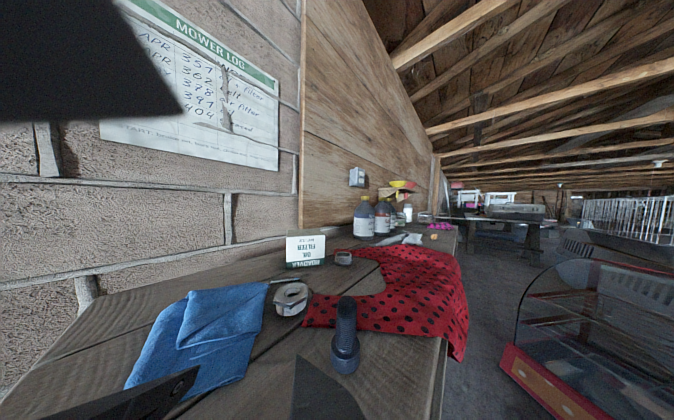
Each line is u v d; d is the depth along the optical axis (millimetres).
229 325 152
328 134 547
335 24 534
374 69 765
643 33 1271
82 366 119
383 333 155
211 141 334
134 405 51
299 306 182
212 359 123
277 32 431
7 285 191
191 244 325
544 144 3737
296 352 134
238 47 363
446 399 549
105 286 248
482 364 673
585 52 1366
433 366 125
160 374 111
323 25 493
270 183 449
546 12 924
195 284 239
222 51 338
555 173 3984
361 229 541
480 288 1290
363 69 689
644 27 1233
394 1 816
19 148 193
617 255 899
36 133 199
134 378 107
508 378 620
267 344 141
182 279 253
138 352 131
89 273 233
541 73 1514
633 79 1031
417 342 146
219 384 107
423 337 152
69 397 101
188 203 317
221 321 156
